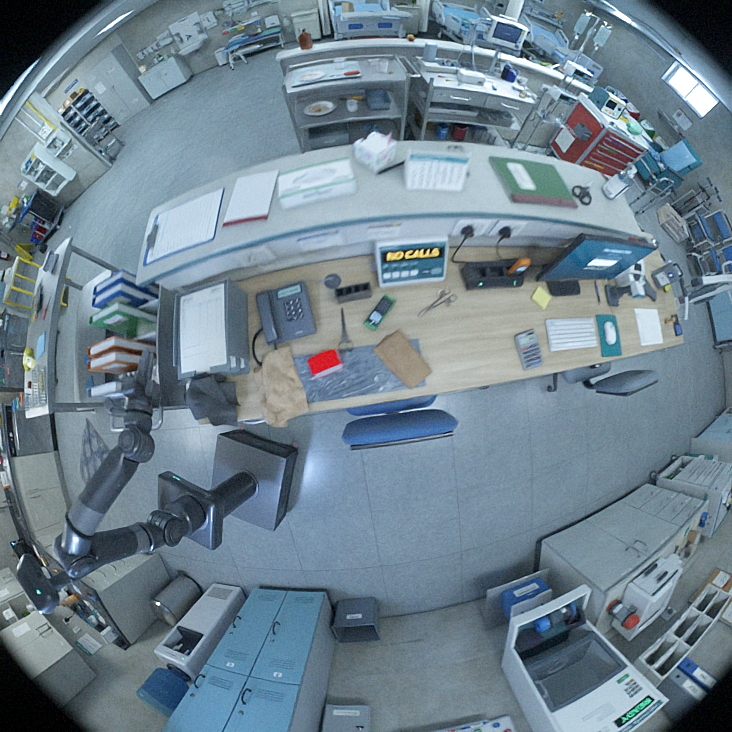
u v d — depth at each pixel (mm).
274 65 2032
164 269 616
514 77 921
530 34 1372
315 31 1854
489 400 1664
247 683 564
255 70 2030
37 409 801
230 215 618
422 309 951
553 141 1613
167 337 885
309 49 837
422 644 1178
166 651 617
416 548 1588
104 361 668
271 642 918
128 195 1835
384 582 1564
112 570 1032
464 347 941
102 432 1630
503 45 659
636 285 757
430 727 456
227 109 1924
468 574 1566
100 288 691
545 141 1752
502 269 904
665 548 698
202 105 1962
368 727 474
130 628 754
